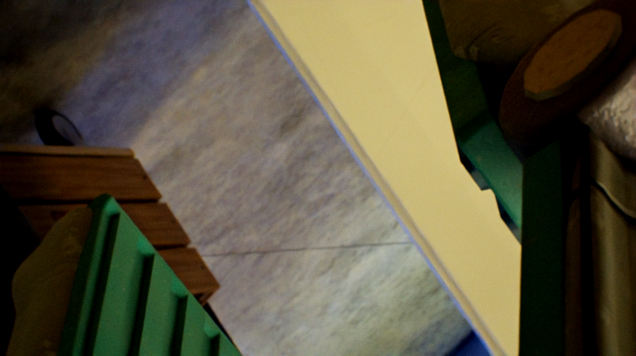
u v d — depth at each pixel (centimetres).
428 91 62.2
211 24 337.6
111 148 316.8
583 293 11.3
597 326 10.9
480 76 14.7
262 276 477.4
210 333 19.5
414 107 62.4
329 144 431.5
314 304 530.8
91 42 311.9
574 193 12.3
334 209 473.1
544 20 14.7
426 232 62.6
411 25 62.5
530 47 14.4
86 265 17.8
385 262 545.9
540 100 13.3
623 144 13.0
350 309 561.8
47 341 16.8
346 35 63.6
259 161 409.8
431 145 62.1
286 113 397.6
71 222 18.6
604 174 12.5
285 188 435.4
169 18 324.3
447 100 14.8
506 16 15.1
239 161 401.6
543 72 13.5
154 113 352.0
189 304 19.3
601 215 12.0
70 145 316.8
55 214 286.7
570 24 13.8
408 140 62.6
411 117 62.5
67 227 18.6
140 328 17.9
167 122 359.4
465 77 14.9
